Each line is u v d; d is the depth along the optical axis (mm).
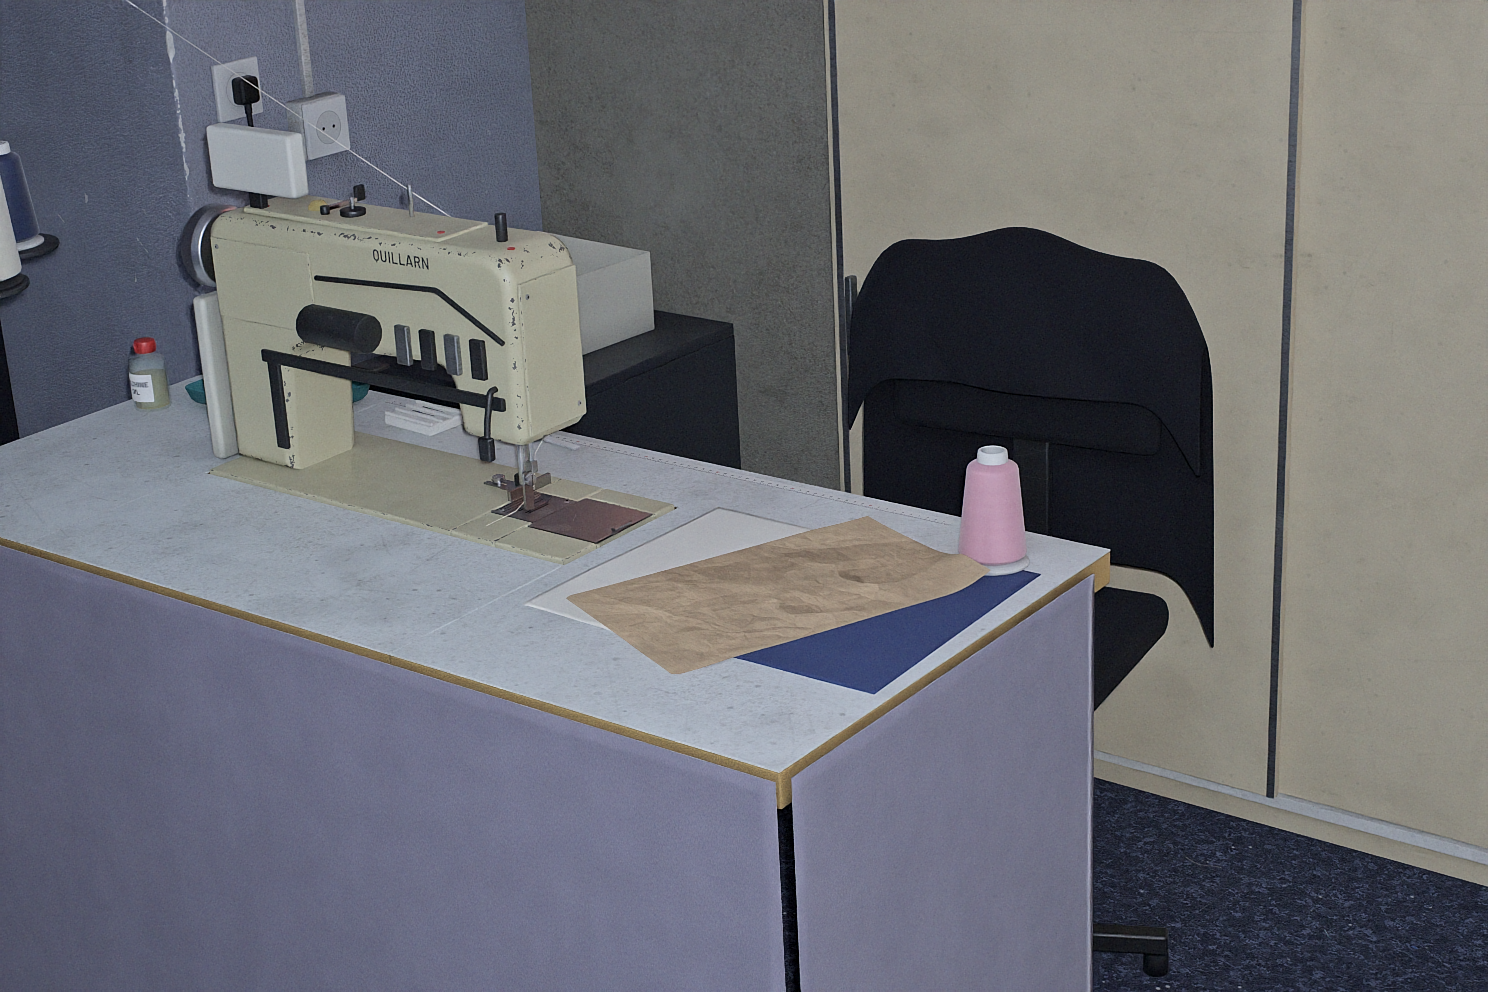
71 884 2637
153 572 2407
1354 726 3256
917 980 2169
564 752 2077
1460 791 3189
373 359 3833
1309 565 3221
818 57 3668
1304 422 3158
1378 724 3233
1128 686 3438
